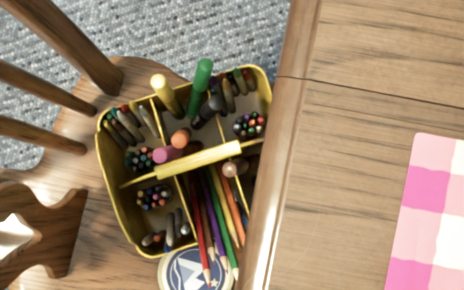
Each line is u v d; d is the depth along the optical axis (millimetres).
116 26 1279
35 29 623
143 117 749
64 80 1275
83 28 1279
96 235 818
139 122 809
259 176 529
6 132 629
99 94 822
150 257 741
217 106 684
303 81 521
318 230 513
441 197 513
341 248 513
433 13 518
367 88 516
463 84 516
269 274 512
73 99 747
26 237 817
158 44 1277
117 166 771
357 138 516
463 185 513
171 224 772
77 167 819
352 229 513
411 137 516
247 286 520
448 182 513
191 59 1276
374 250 513
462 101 516
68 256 806
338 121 516
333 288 512
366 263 512
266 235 518
